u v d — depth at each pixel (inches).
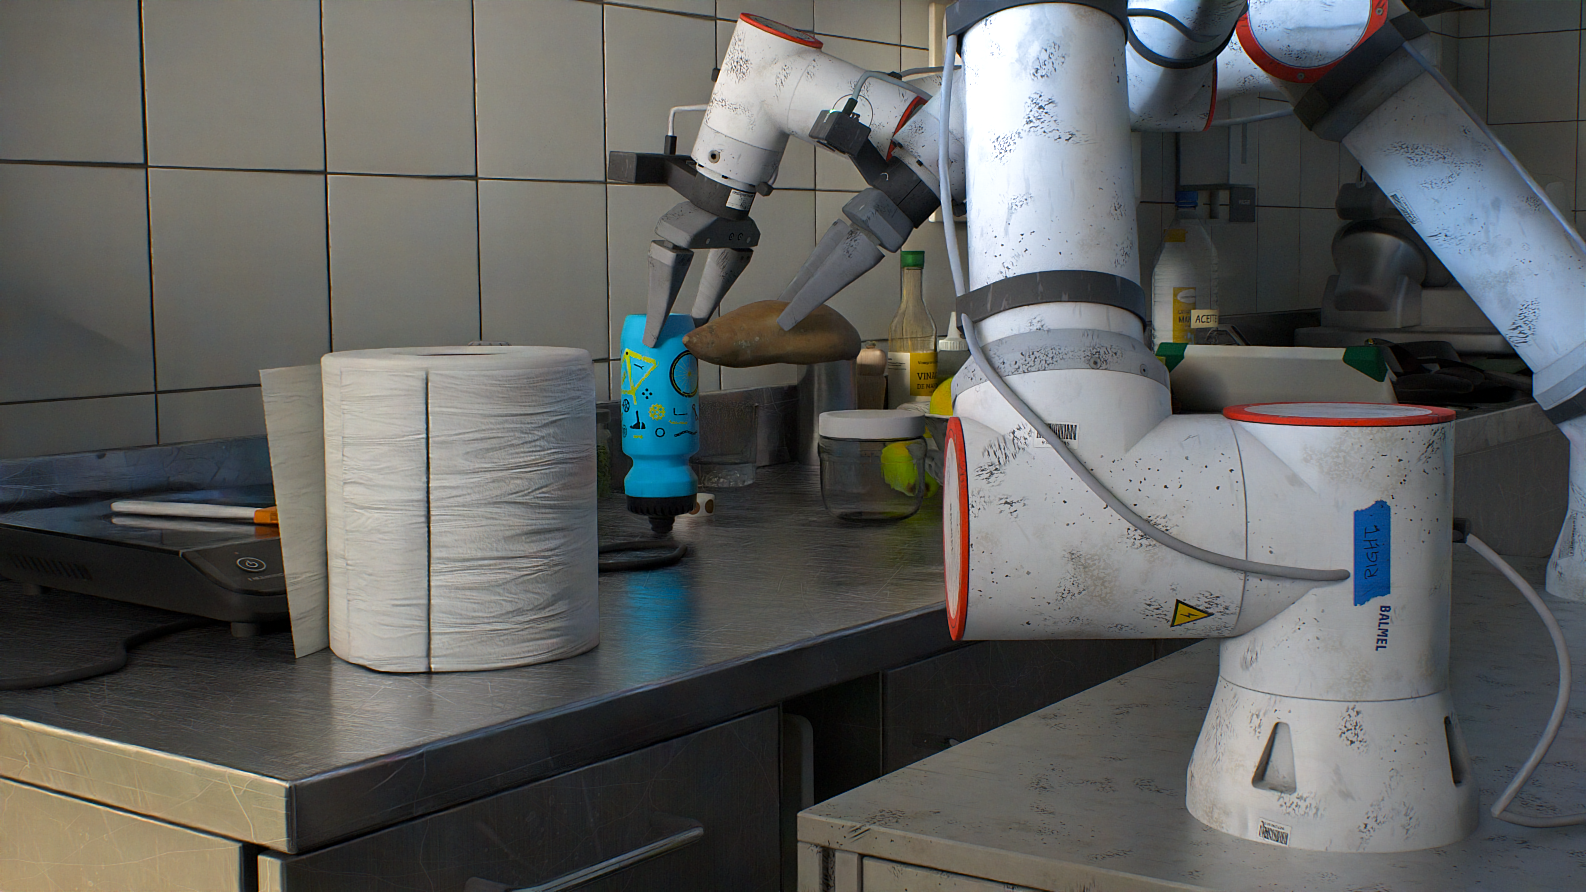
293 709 45.24
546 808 45.77
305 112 73.25
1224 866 36.99
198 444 69.24
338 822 40.12
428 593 48.91
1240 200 130.87
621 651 51.56
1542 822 38.97
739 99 68.35
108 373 67.06
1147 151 128.84
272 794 39.42
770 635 53.56
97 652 51.97
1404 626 38.13
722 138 68.82
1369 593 37.91
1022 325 39.62
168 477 68.29
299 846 39.34
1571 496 65.71
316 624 51.81
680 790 49.72
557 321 84.73
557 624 50.33
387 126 76.50
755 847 52.40
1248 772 38.81
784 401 96.86
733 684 50.50
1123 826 39.61
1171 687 52.17
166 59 68.30
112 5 66.49
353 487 49.44
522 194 82.64
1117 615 38.50
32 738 44.44
